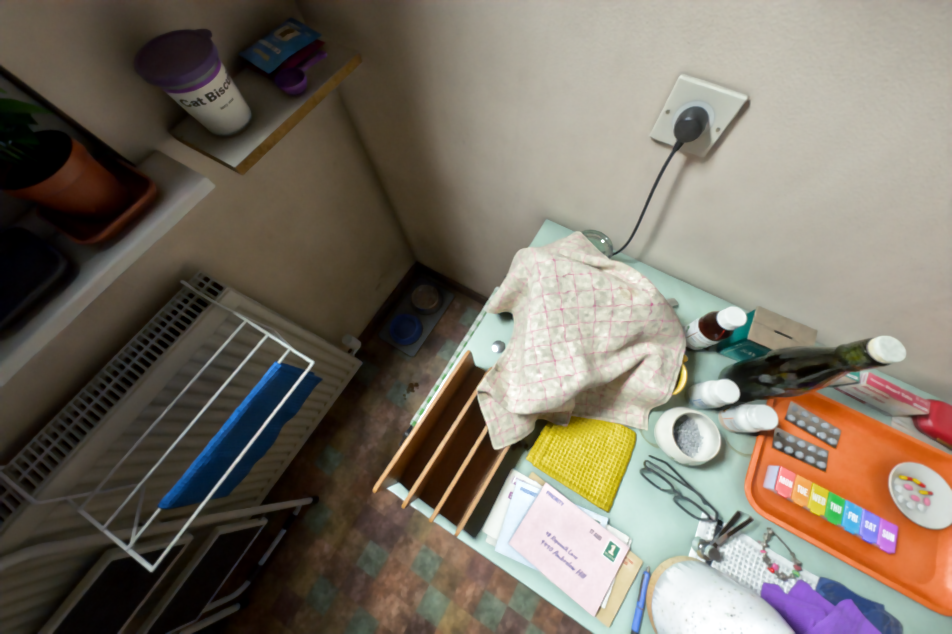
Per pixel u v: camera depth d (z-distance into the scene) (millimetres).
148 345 592
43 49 393
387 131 778
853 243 446
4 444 536
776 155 406
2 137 364
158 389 602
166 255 609
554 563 505
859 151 362
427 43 527
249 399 592
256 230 741
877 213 402
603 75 432
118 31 436
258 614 1104
